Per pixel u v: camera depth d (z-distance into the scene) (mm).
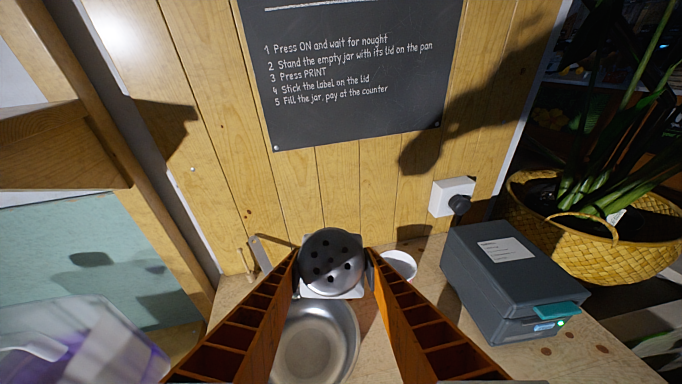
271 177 474
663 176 472
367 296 523
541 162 2642
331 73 387
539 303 346
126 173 381
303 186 499
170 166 425
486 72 438
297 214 536
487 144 527
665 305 549
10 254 452
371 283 128
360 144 471
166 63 344
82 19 315
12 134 234
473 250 433
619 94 1960
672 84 1707
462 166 548
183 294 597
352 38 366
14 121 237
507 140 532
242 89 380
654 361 694
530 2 388
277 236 560
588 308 602
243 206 499
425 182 554
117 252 494
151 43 329
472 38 402
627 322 526
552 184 732
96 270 509
